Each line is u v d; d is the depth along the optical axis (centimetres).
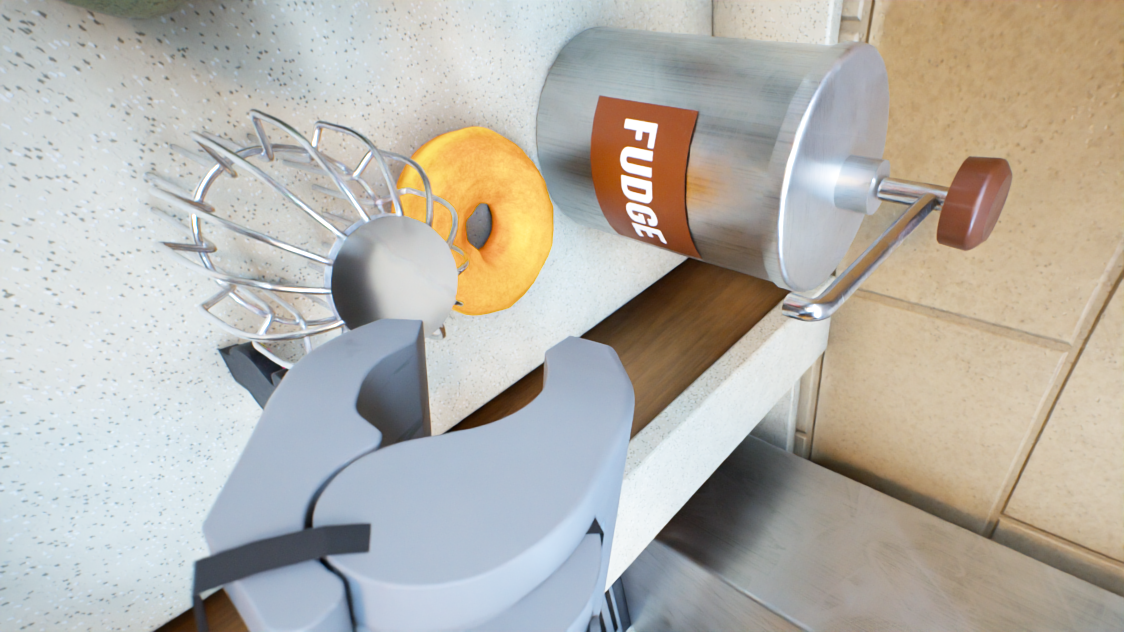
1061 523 58.1
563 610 11.8
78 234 25.4
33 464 27.2
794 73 30.5
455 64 33.5
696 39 35.1
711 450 48.7
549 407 15.0
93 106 24.8
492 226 37.9
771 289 58.0
